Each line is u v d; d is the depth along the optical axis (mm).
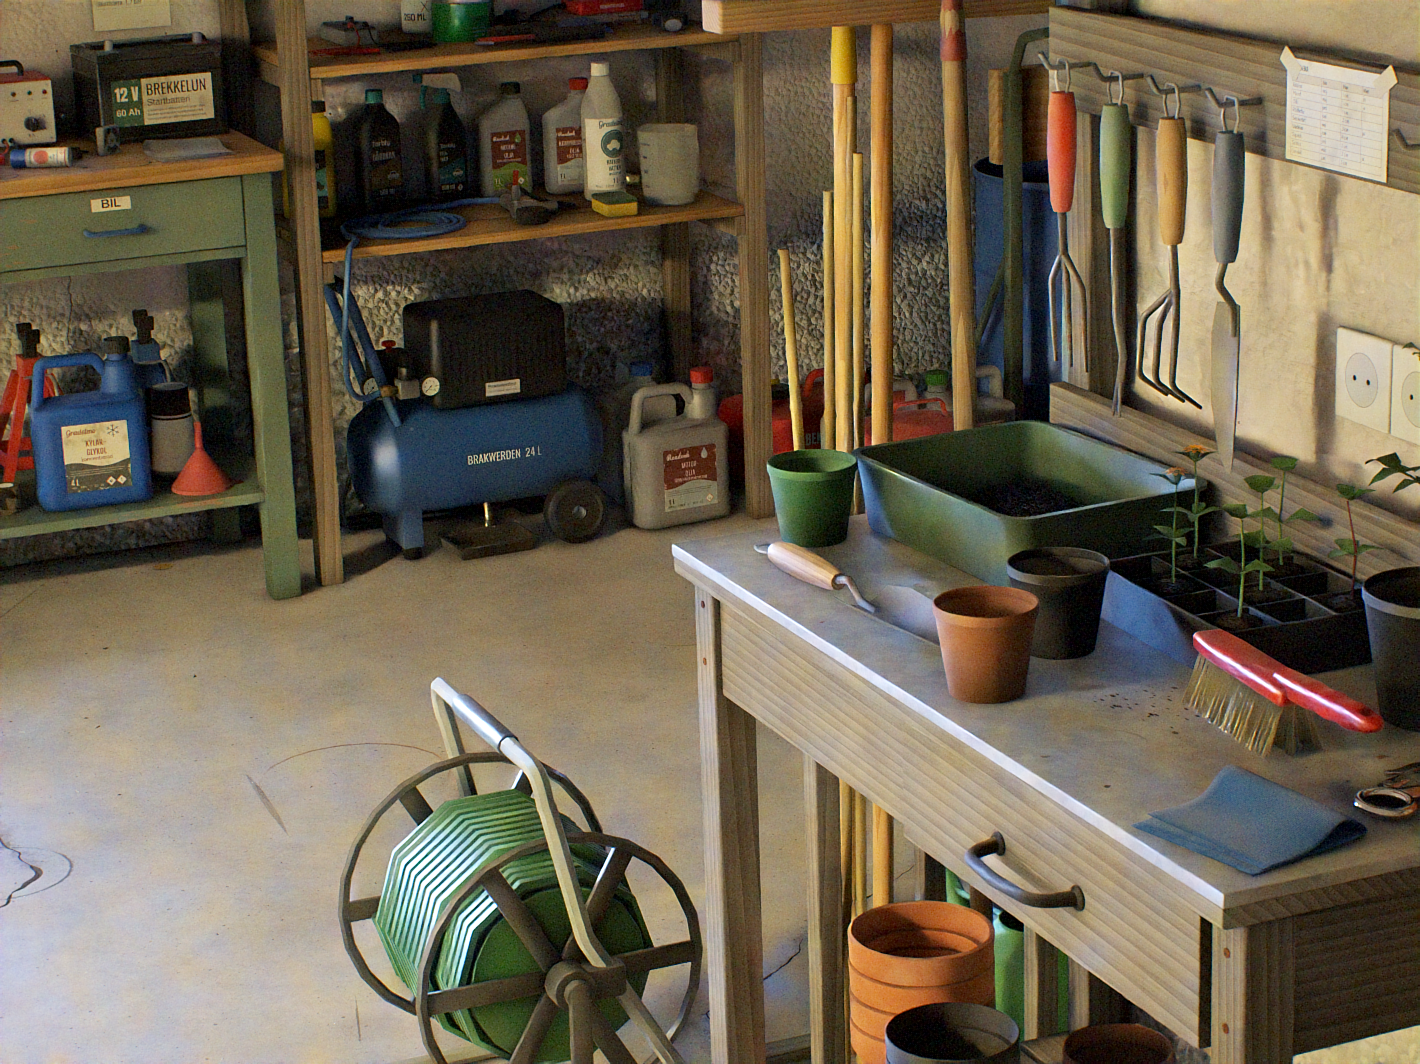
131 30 5896
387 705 5193
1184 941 2277
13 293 5927
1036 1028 3506
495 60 5740
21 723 5167
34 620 5713
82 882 4495
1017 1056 2953
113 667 5435
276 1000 4081
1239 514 2583
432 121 6070
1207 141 2863
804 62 6481
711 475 6174
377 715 5147
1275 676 2443
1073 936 2436
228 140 5720
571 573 5887
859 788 2812
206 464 5739
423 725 5092
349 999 4077
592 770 4866
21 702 5271
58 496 5622
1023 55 6087
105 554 6113
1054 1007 3508
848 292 3284
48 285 5951
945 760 2603
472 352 5925
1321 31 2807
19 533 5561
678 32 5919
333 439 5791
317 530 5826
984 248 6425
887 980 3088
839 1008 3389
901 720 2709
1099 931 2395
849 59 3374
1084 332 3075
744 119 5970
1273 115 2757
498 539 6115
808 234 6587
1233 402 2840
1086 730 2521
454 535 6086
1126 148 2948
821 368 6479
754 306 6078
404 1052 3919
